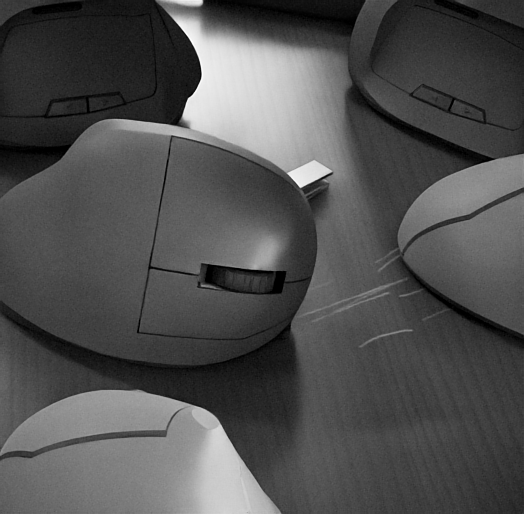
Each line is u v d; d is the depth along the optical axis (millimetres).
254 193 484
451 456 488
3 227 494
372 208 592
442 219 543
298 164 607
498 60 623
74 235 479
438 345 532
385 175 613
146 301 479
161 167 477
